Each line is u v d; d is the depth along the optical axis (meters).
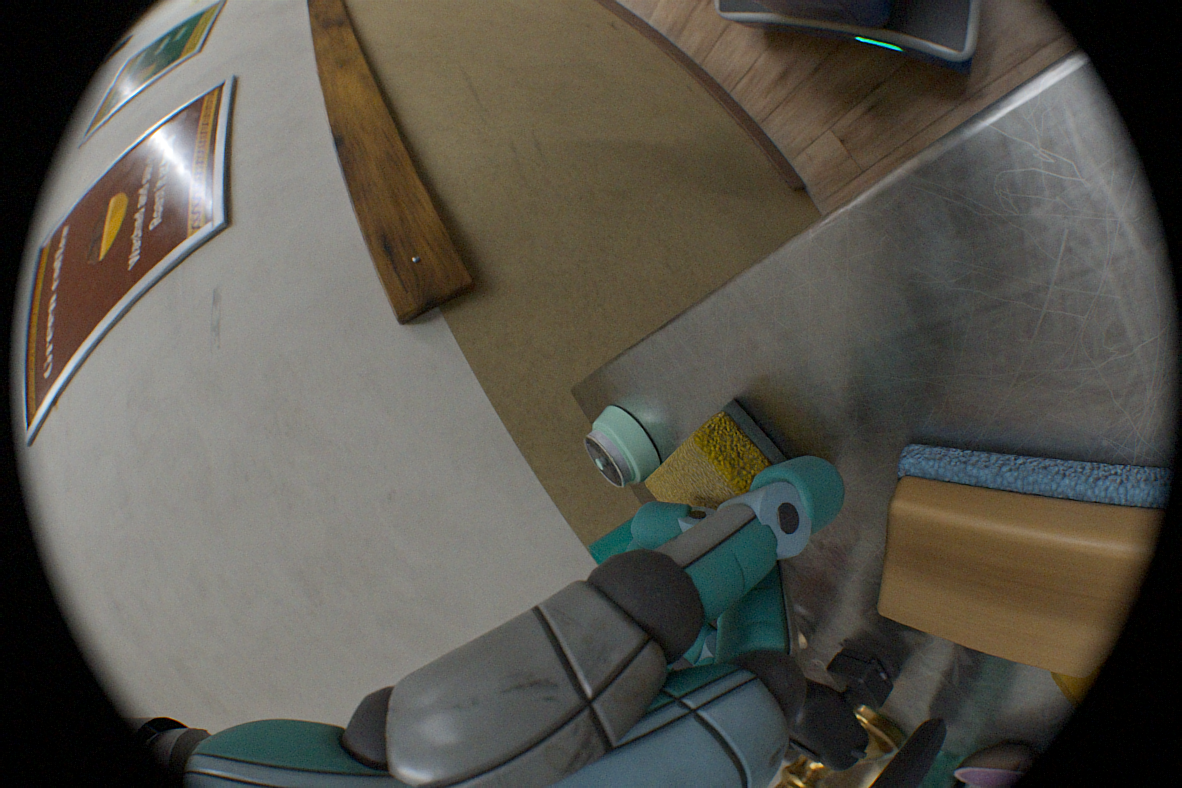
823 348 0.094
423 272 0.341
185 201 0.229
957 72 0.231
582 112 0.503
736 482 0.123
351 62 0.353
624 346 0.425
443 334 0.355
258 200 0.290
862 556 0.109
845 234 0.070
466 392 0.351
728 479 0.124
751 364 0.125
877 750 0.099
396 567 0.285
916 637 0.087
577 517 0.362
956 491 0.052
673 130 0.573
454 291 0.350
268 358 0.276
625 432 0.238
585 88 0.526
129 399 0.169
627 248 0.461
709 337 0.138
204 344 0.240
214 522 0.208
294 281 0.301
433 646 0.273
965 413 0.057
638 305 0.445
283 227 0.302
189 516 0.192
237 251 0.272
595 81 0.542
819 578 0.141
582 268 0.430
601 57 0.577
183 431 0.210
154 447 0.183
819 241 0.078
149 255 0.196
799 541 0.068
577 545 0.354
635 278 0.453
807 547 0.141
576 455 0.377
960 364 0.055
